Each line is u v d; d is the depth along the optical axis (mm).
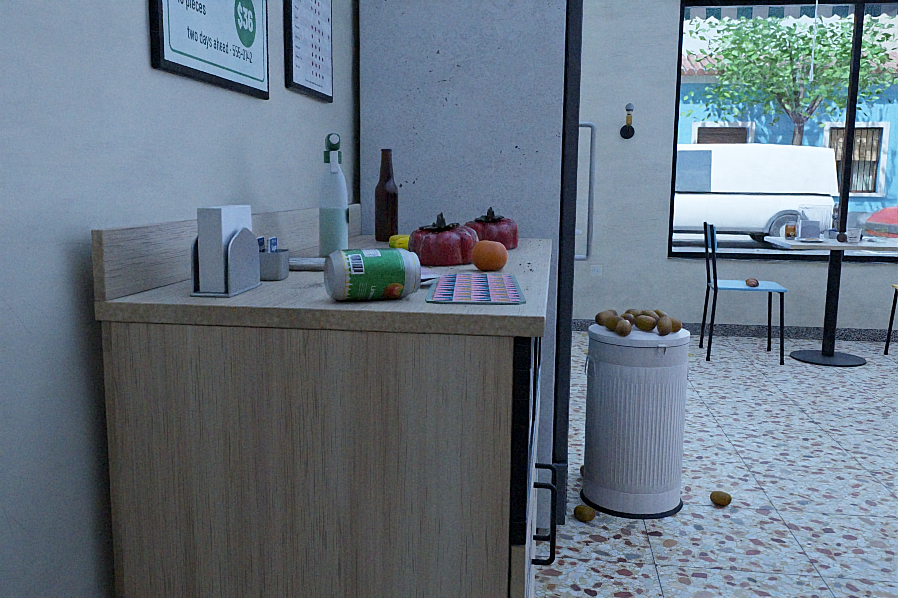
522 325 912
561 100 2184
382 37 2226
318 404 963
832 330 4848
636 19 5393
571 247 2240
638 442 2499
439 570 972
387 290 996
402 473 961
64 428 972
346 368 951
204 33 1287
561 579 2136
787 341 5451
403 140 2259
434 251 1421
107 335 996
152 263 1089
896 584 2130
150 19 1141
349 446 965
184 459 998
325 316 942
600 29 5434
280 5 1673
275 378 966
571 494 2722
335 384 956
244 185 1510
